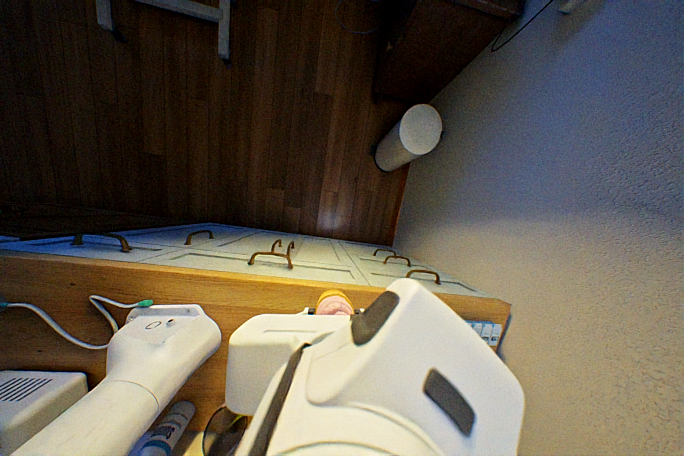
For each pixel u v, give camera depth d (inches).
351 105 42.88
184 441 16.51
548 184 16.92
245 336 4.68
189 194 43.27
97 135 39.04
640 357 11.27
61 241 16.85
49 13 34.36
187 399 16.18
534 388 16.04
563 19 17.40
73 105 37.57
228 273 15.03
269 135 42.42
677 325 10.28
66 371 14.50
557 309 15.23
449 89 33.03
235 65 38.98
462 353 2.33
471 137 26.60
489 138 23.65
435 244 31.40
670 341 10.42
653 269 11.21
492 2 20.40
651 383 10.81
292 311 15.45
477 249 23.31
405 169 45.56
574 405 13.65
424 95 36.52
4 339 13.51
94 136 39.02
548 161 17.14
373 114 43.78
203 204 44.04
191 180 42.69
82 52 36.00
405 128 30.81
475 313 17.48
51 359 14.18
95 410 7.91
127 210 42.62
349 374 2.02
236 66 39.04
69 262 12.90
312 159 44.46
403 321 2.35
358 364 2.08
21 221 20.83
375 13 39.63
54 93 36.86
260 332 5.50
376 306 3.02
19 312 13.22
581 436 13.14
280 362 4.30
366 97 42.86
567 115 16.20
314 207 46.91
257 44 38.62
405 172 45.35
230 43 38.11
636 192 12.17
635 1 13.24
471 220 24.77
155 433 13.72
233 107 40.53
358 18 39.50
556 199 16.21
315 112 42.41
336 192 46.69
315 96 41.73
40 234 17.52
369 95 42.84
